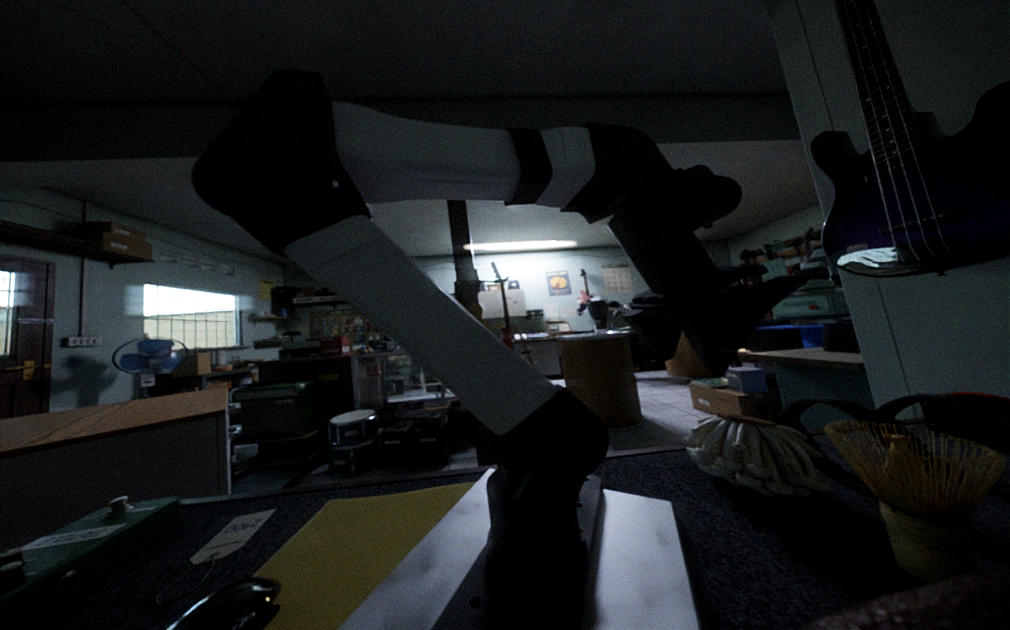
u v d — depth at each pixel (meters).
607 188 0.224
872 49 0.553
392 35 1.176
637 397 1.952
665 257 0.224
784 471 0.236
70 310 2.058
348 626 0.147
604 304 3.430
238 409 1.033
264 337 3.785
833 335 0.935
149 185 2.077
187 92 1.362
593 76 1.445
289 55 1.225
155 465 0.706
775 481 0.225
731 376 1.893
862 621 0.076
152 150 1.375
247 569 0.202
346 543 0.220
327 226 0.151
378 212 2.804
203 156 0.131
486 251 4.463
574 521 0.171
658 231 0.218
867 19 0.555
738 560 0.179
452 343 0.167
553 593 0.149
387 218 2.960
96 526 0.227
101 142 1.364
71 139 1.356
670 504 0.224
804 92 0.777
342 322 4.234
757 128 1.616
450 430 1.894
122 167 1.421
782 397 1.010
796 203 3.422
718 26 1.242
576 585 0.153
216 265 3.243
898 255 0.556
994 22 0.493
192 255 2.979
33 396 1.847
